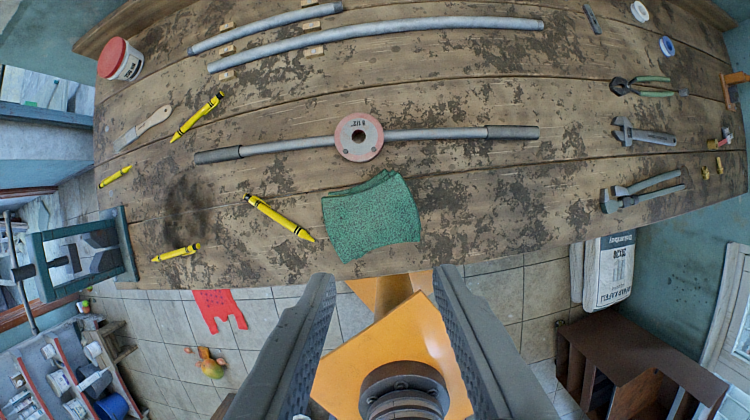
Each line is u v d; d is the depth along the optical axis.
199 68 0.403
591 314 1.183
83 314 1.405
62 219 1.381
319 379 0.481
